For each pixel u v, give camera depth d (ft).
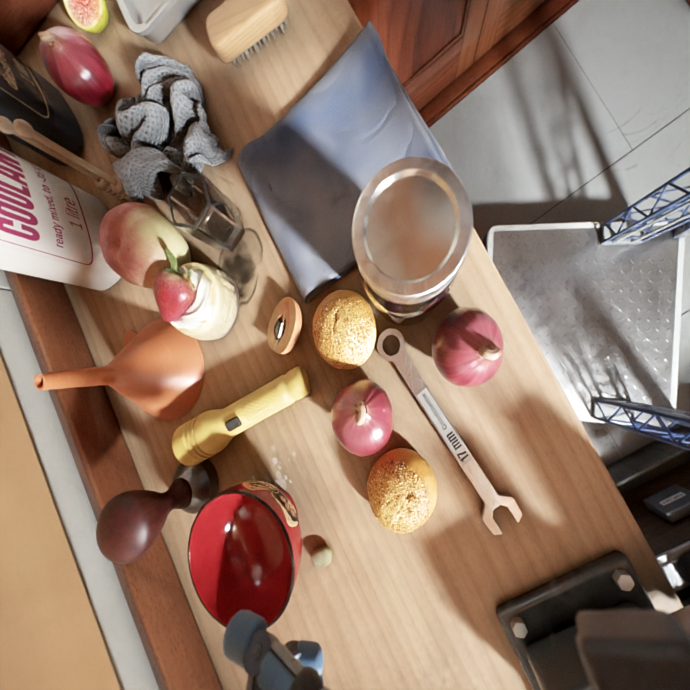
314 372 0.978
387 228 0.496
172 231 0.945
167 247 0.915
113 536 0.729
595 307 2.832
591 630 0.246
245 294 1.031
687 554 2.371
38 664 0.710
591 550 0.805
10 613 0.707
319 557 0.940
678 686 0.202
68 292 1.212
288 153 0.973
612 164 3.314
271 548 0.957
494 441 0.857
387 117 0.899
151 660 0.924
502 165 3.553
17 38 1.227
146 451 1.129
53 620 0.765
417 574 0.907
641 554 0.779
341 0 0.952
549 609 0.792
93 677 0.784
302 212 0.956
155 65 1.006
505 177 3.546
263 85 1.014
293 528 0.798
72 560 0.852
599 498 0.800
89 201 1.080
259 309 1.021
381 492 0.822
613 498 0.793
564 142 3.407
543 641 0.769
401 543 0.918
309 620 0.986
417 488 0.799
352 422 0.749
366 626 0.943
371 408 0.753
